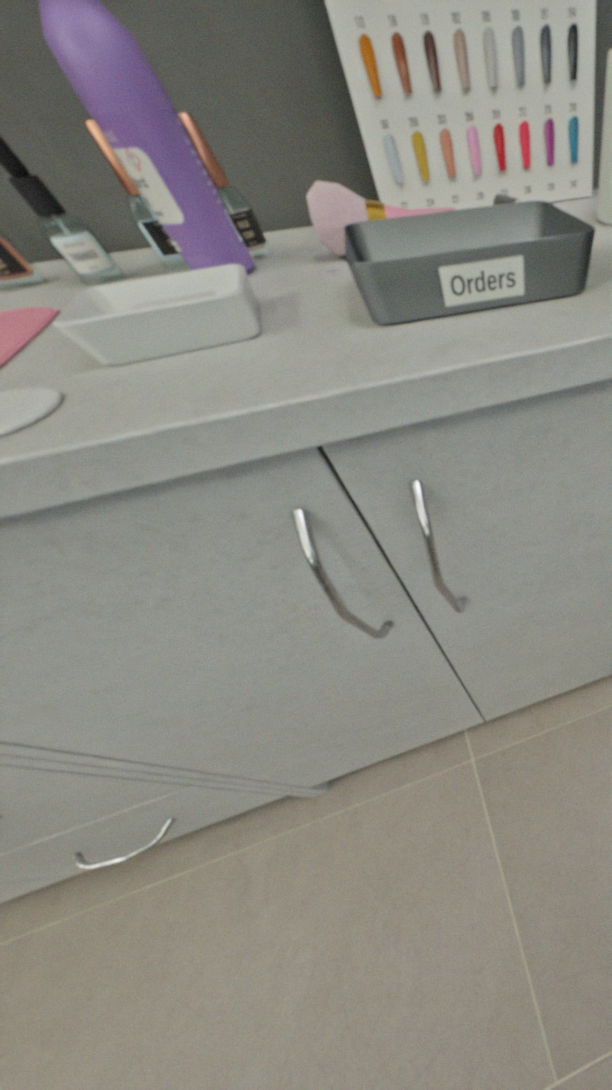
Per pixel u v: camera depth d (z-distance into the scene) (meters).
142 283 0.221
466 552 0.315
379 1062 0.550
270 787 0.619
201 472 0.183
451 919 0.640
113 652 0.268
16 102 0.293
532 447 0.252
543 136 0.371
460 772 0.775
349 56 0.305
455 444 0.230
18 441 0.161
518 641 0.497
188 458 0.176
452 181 0.371
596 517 0.339
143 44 0.293
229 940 0.637
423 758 0.795
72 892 0.685
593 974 0.593
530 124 0.363
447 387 0.191
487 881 0.668
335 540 0.257
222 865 0.699
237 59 0.311
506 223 0.271
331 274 0.286
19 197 0.327
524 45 0.330
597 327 0.204
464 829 0.716
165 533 0.212
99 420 0.168
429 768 0.782
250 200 0.371
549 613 0.462
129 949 0.635
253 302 0.224
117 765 0.395
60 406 0.178
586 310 0.220
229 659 0.319
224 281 0.233
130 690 0.307
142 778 0.437
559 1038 0.555
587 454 0.274
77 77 0.207
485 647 0.476
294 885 0.677
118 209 0.349
